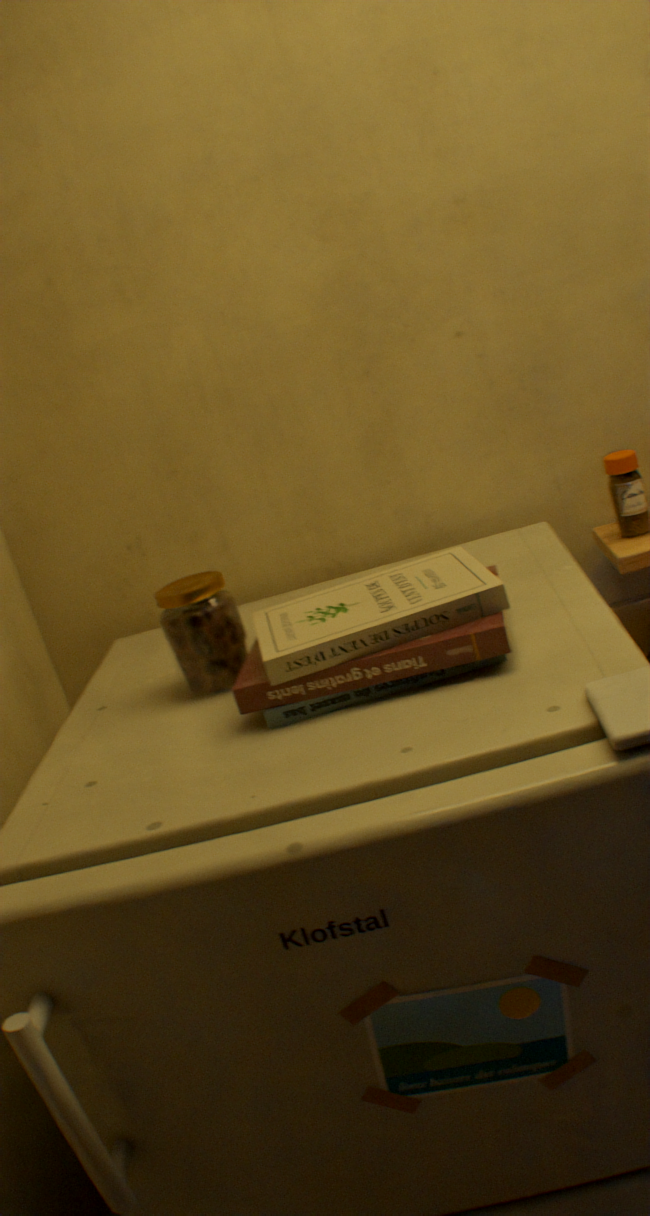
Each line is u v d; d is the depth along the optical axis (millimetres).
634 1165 809
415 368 1253
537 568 1112
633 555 1161
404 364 1252
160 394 1269
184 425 1280
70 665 1379
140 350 1253
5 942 748
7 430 1286
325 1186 819
